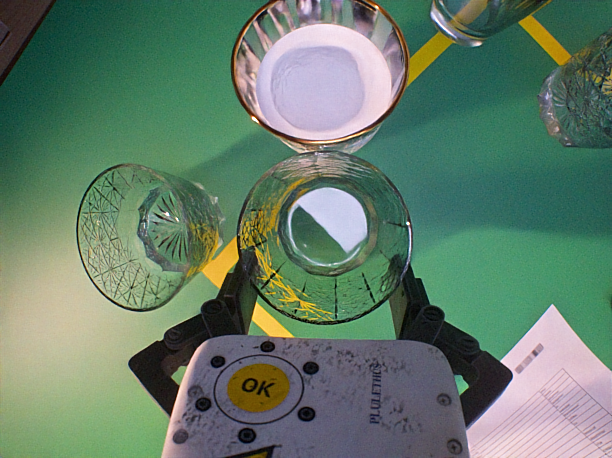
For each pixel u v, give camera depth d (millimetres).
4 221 274
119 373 278
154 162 249
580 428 242
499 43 214
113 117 249
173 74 240
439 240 237
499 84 218
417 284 153
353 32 166
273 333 256
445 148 229
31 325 286
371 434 80
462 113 224
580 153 217
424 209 235
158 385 111
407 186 235
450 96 224
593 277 226
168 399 106
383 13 128
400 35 128
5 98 258
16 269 279
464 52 218
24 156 263
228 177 245
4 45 546
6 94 257
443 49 219
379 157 234
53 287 276
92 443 298
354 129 174
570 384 238
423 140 230
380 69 168
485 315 240
